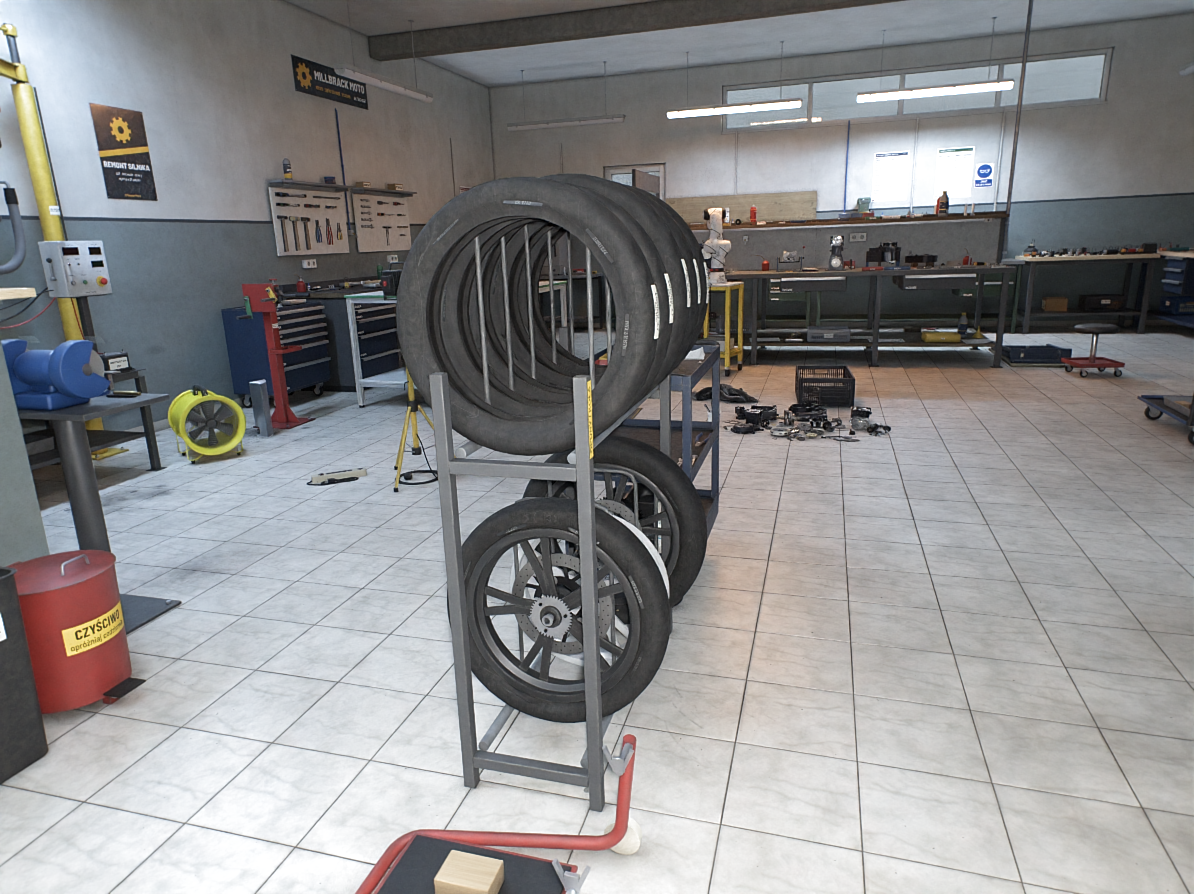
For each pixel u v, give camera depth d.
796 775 1.894
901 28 8.650
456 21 7.708
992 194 9.570
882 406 5.758
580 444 1.575
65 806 1.888
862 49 9.574
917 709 2.137
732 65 10.042
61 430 2.619
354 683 2.358
